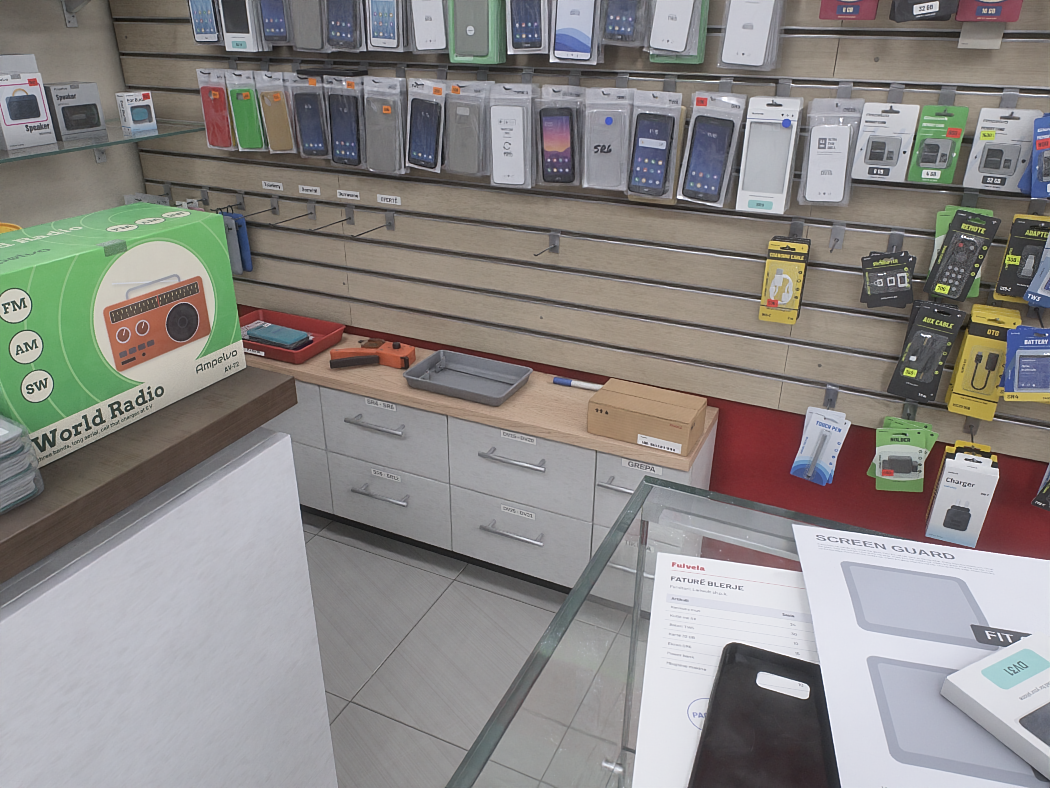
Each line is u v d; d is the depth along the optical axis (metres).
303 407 2.100
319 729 1.040
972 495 1.498
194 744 0.826
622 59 1.623
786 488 1.861
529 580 2.081
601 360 1.919
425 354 2.126
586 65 1.659
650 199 1.653
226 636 0.838
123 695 0.725
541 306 1.932
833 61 1.462
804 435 1.667
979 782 0.427
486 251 1.938
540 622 1.950
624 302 1.833
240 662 0.867
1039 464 1.600
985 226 1.375
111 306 0.706
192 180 2.265
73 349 0.682
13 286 0.626
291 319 2.264
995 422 1.586
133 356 0.737
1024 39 1.329
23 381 0.649
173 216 0.787
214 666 0.830
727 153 1.520
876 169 1.413
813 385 1.716
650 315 1.817
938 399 1.616
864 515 1.804
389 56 1.846
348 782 1.544
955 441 1.634
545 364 2.016
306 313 2.275
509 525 1.948
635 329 1.847
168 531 0.736
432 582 2.082
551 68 1.693
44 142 1.799
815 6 1.441
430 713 1.696
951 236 1.405
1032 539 1.664
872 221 1.539
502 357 2.065
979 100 1.390
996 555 0.627
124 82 2.241
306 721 1.008
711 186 1.560
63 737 0.674
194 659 0.801
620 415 1.683
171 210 0.810
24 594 0.630
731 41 1.440
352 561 2.159
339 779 1.550
